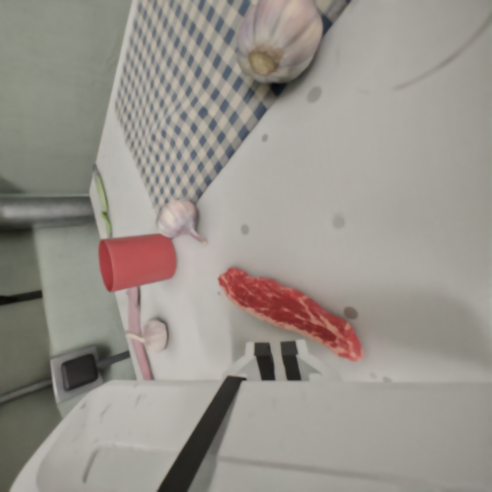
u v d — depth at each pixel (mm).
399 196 148
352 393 96
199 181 306
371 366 171
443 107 129
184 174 333
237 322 280
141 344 535
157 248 362
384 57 147
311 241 197
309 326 197
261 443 87
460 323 133
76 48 547
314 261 197
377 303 164
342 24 163
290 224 211
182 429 100
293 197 206
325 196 184
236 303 265
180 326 393
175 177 353
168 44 331
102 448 104
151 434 102
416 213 143
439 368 142
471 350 131
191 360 376
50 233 863
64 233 884
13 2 452
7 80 559
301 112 192
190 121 303
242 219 256
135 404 120
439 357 142
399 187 148
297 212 204
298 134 196
